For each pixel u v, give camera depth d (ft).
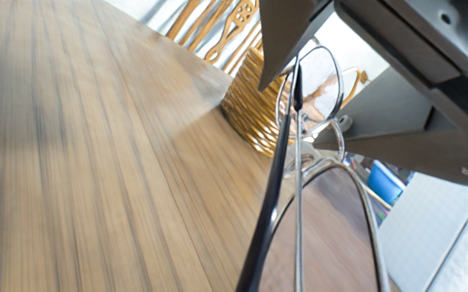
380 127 0.278
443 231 1.101
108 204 0.436
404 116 0.260
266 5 0.270
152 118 0.756
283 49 0.296
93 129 0.550
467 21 0.179
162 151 0.663
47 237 0.337
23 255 0.306
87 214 0.397
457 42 0.164
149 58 1.133
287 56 0.302
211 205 0.630
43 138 0.448
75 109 0.559
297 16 0.247
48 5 0.853
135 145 0.605
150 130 0.700
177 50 1.590
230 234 0.595
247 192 0.807
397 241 1.173
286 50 0.293
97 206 0.419
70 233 0.360
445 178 0.238
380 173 2.716
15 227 0.321
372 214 0.220
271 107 1.148
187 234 0.504
